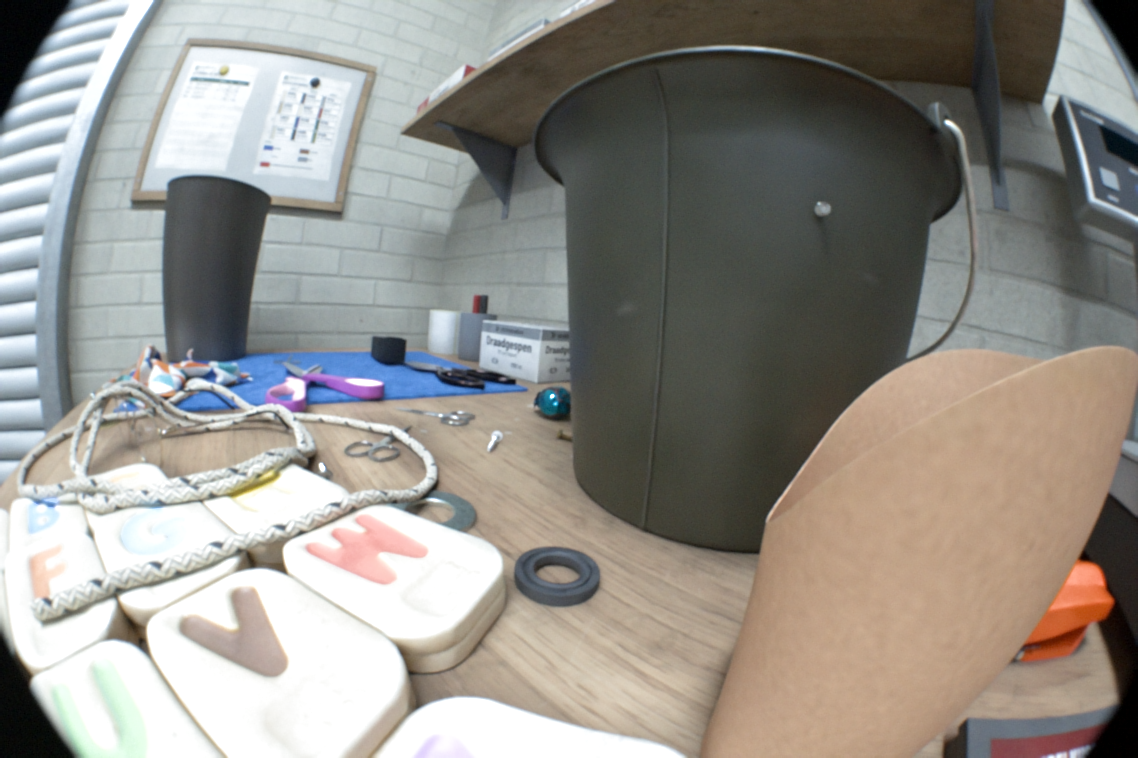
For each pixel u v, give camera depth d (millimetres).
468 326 804
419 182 988
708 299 165
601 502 232
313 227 803
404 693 73
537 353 625
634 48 430
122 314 455
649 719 88
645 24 370
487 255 942
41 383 231
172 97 387
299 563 108
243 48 475
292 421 253
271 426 278
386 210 940
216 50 419
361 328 961
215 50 417
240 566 96
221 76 468
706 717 87
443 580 123
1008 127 211
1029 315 247
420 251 1044
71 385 341
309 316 847
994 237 271
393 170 922
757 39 350
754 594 67
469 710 78
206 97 463
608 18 366
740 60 121
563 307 768
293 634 77
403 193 963
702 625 134
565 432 389
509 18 893
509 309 885
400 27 775
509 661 109
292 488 161
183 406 257
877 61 296
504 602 136
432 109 641
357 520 148
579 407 246
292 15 533
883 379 88
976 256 139
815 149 132
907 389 85
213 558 88
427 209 1029
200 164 522
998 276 275
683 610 144
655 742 79
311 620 85
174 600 63
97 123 219
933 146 122
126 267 441
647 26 374
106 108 229
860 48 288
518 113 670
